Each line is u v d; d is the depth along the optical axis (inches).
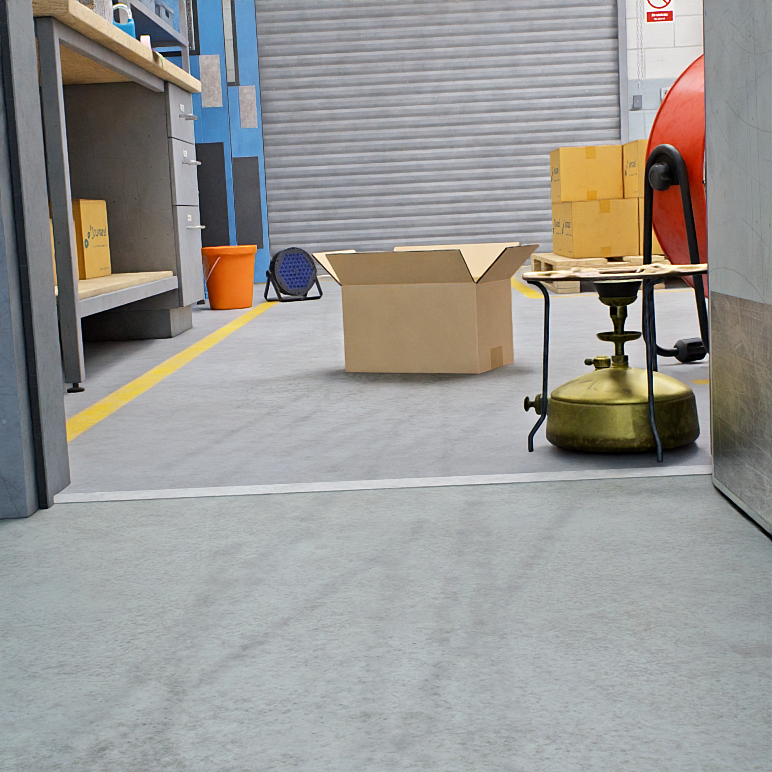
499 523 62.20
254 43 310.78
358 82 344.70
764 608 47.31
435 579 53.17
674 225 114.50
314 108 345.80
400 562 56.05
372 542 59.75
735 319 60.54
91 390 122.29
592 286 245.32
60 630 48.80
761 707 38.11
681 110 113.13
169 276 172.17
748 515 61.37
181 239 175.74
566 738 36.56
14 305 67.76
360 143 346.48
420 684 41.34
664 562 54.03
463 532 60.79
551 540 58.52
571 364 124.21
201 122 254.23
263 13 343.30
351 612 49.26
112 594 53.29
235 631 47.65
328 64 344.41
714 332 64.91
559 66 343.54
